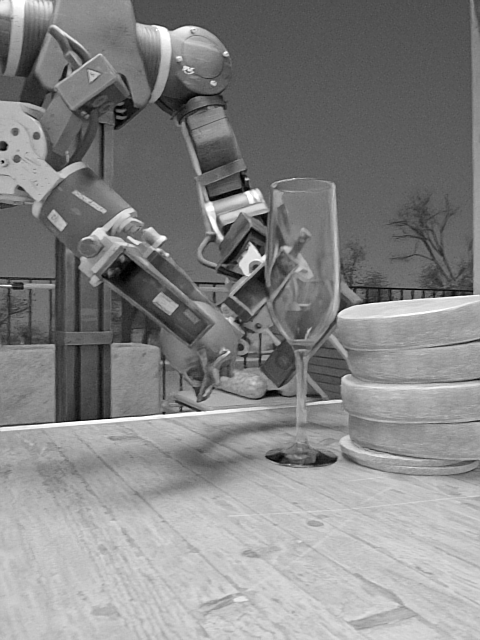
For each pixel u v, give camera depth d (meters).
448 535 0.288
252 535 0.290
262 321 0.549
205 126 0.783
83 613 0.212
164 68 0.745
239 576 0.244
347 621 0.207
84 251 0.341
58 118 0.409
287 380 0.585
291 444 0.492
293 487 0.371
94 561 0.257
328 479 0.389
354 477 0.393
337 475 0.398
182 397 3.141
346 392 0.443
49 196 0.401
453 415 0.387
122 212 0.410
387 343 0.412
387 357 0.417
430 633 0.198
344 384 0.451
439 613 0.212
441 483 0.378
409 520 0.310
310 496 0.353
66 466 0.417
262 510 0.327
